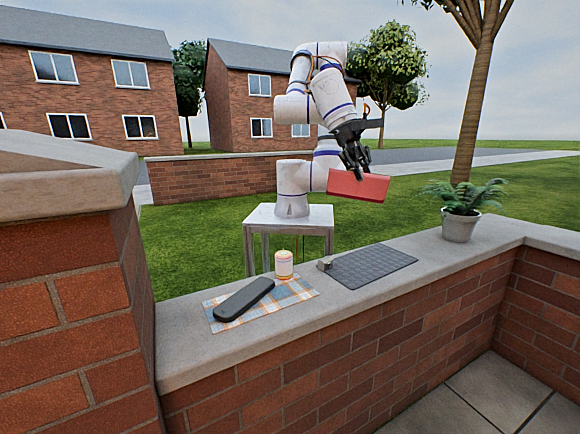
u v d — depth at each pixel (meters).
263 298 0.677
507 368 1.194
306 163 1.266
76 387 0.361
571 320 1.007
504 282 1.164
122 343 0.375
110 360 0.374
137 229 0.590
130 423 0.415
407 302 0.818
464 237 0.998
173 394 0.502
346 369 0.757
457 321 1.037
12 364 0.318
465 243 1.008
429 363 1.017
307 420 0.733
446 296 0.934
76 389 0.362
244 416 0.610
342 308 0.645
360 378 0.807
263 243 1.638
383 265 0.836
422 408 1.023
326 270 0.809
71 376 0.354
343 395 0.787
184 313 0.625
